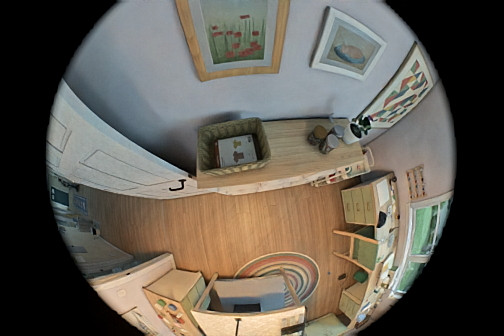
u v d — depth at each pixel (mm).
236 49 302
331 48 278
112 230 1271
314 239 1421
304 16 185
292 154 660
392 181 863
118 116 397
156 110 480
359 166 1008
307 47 303
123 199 1557
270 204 1619
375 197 884
